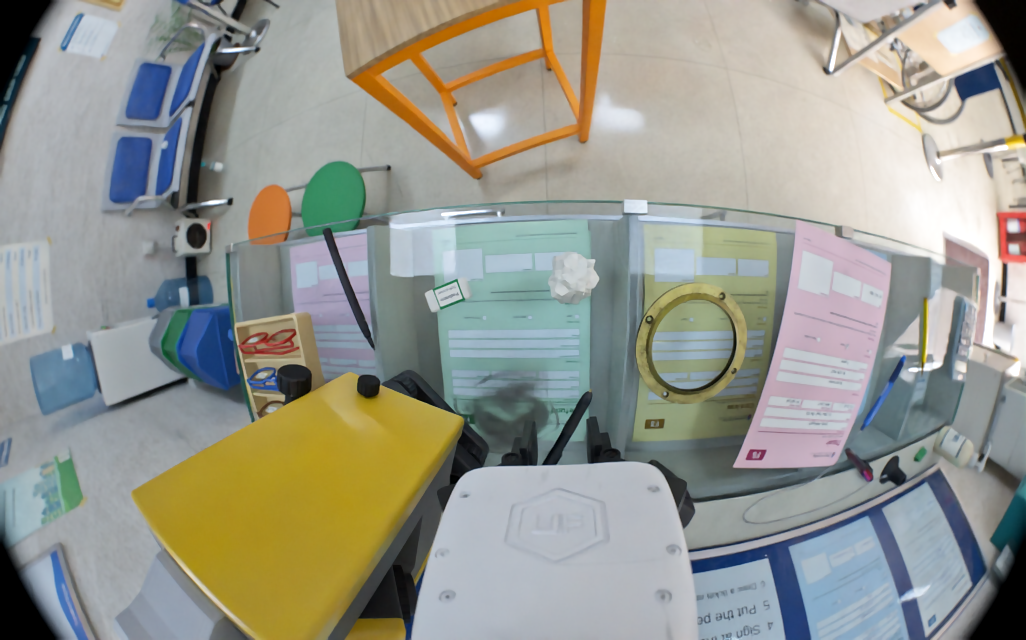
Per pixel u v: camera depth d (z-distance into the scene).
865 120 0.723
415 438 0.200
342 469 0.149
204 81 1.176
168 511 0.065
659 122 0.986
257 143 1.290
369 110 1.159
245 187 1.345
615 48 0.952
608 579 0.075
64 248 0.449
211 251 1.474
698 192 1.007
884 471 0.245
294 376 0.201
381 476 0.156
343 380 0.240
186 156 1.265
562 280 0.267
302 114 1.216
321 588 0.079
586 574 0.078
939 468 0.186
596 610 0.064
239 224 1.388
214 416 0.843
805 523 0.292
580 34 0.963
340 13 0.353
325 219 0.970
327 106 1.187
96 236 0.682
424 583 0.081
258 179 1.319
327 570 0.088
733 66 0.865
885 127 0.682
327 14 1.095
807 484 0.285
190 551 0.058
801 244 0.249
